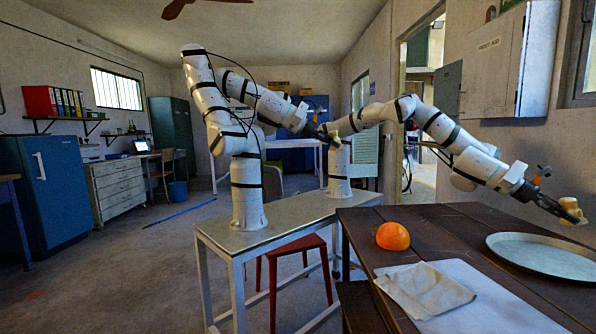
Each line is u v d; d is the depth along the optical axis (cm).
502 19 119.6
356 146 320.5
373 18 340.2
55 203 228.2
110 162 300.9
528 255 68.0
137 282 185.9
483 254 70.1
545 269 61.4
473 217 96.8
